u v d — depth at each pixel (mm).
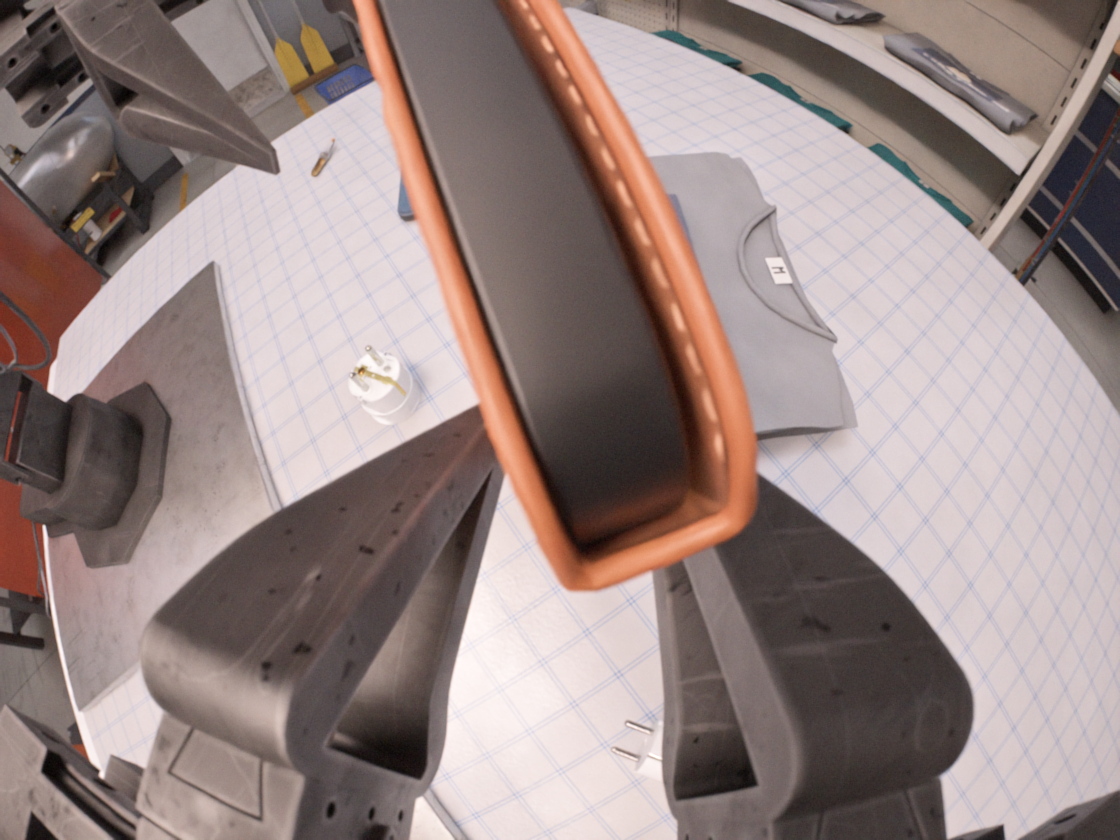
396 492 57
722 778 58
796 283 346
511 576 299
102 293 526
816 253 374
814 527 50
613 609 284
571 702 264
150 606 297
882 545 274
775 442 313
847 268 365
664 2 1064
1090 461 258
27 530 674
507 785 244
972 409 300
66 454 276
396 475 61
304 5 2088
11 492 659
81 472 273
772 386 298
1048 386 294
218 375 381
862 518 284
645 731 234
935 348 325
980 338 323
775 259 358
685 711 59
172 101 61
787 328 326
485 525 84
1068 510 249
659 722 236
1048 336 313
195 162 2439
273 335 407
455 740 259
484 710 266
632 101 493
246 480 333
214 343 399
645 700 259
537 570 299
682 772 58
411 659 65
